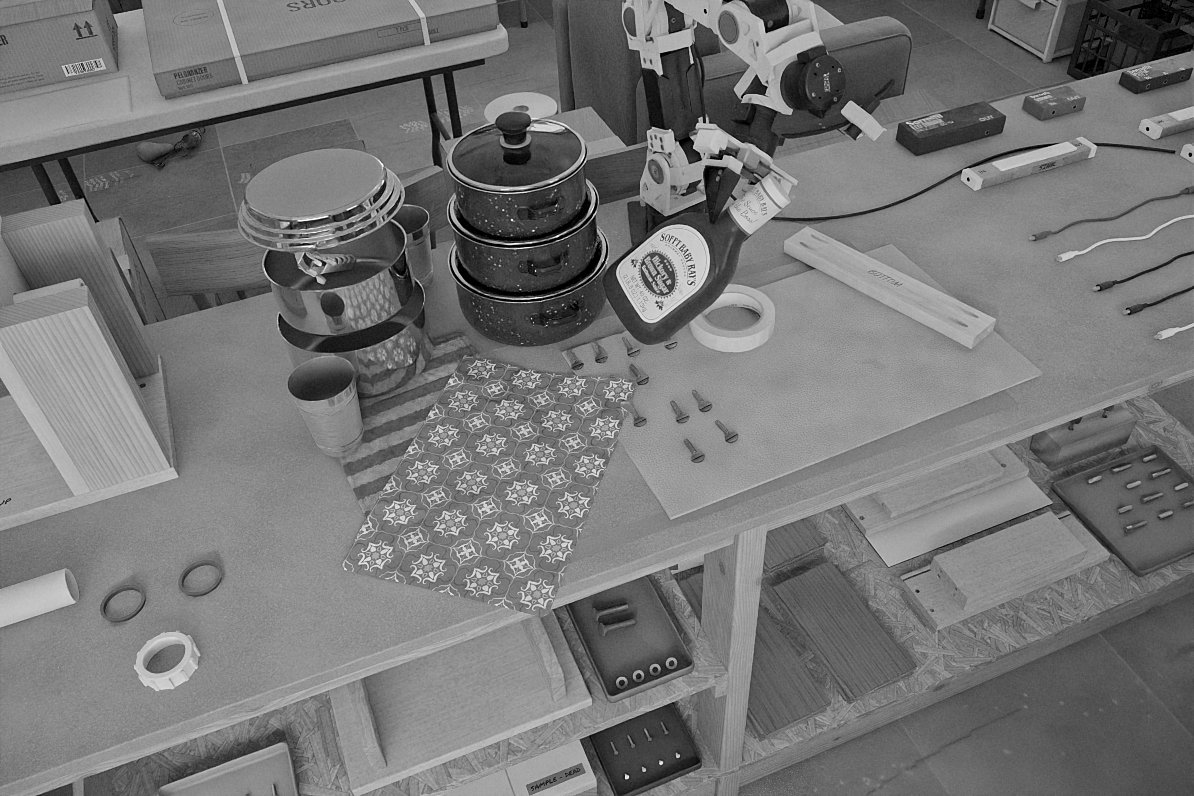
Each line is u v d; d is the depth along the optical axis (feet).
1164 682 6.086
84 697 3.166
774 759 5.461
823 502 3.667
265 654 3.251
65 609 3.417
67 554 3.591
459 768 4.268
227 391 4.184
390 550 3.512
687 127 4.365
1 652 3.302
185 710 3.117
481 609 3.339
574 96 9.738
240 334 4.454
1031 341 4.173
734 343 4.154
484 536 3.544
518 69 12.498
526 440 3.867
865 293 4.422
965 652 5.679
